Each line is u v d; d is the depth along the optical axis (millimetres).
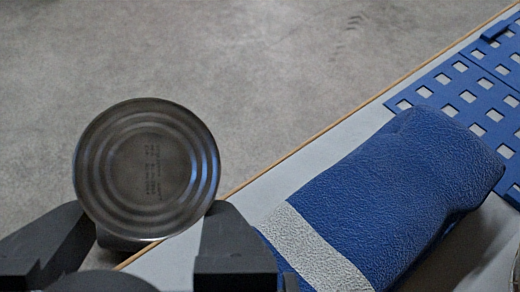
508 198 693
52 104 1881
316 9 2380
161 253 616
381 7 2425
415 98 817
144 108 240
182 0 2358
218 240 216
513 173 729
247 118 1899
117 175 234
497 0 2530
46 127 1807
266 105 1950
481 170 597
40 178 1664
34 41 2103
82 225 238
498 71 881
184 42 2162
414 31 2318
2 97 1887
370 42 2245
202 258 188
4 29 2141
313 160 725
